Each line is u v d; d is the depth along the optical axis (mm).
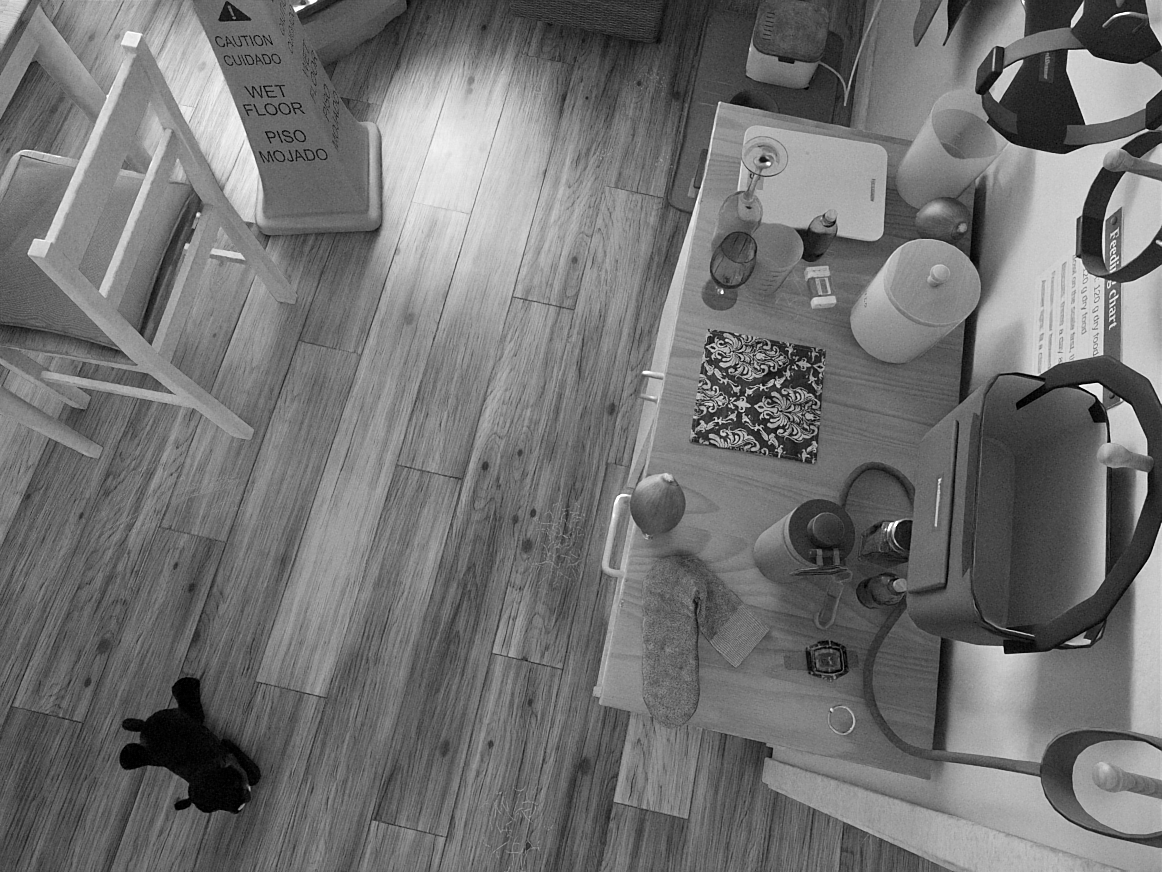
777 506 1087
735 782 1721
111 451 1898
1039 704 839
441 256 2082
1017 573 861
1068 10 933
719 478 1096
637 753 1732
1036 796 811
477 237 2102
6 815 1658
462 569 1840
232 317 2011
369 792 1693
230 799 1567
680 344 1155
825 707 1010
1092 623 644
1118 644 740
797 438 1116
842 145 1246
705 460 1103
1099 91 985
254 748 1711
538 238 2107
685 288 1183
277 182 1954
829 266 1201
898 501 1094
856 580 1060
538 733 1738
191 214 1591
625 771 1721
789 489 1095
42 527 1839
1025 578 846
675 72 2283
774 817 1703
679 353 1151
